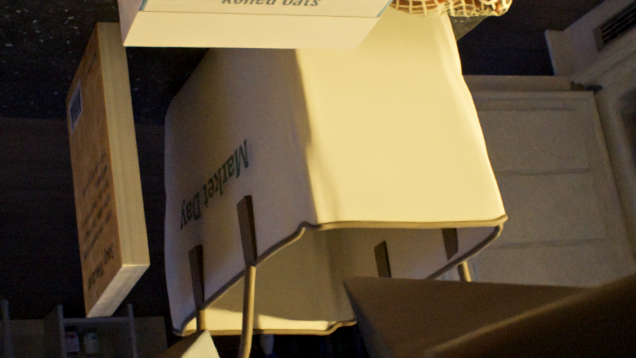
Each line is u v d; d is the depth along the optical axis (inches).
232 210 41.92
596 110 129.33
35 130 140.00
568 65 134.44
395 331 3.68
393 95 39.80
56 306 212.48
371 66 39.96
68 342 212.50
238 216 40.73
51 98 47.70
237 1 25.11
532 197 121.62
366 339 4.68
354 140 38.34
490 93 125.64
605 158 127.12
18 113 48.53
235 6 25.30
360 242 49.68
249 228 39.86
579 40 133.85
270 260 50.33
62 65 45.15
